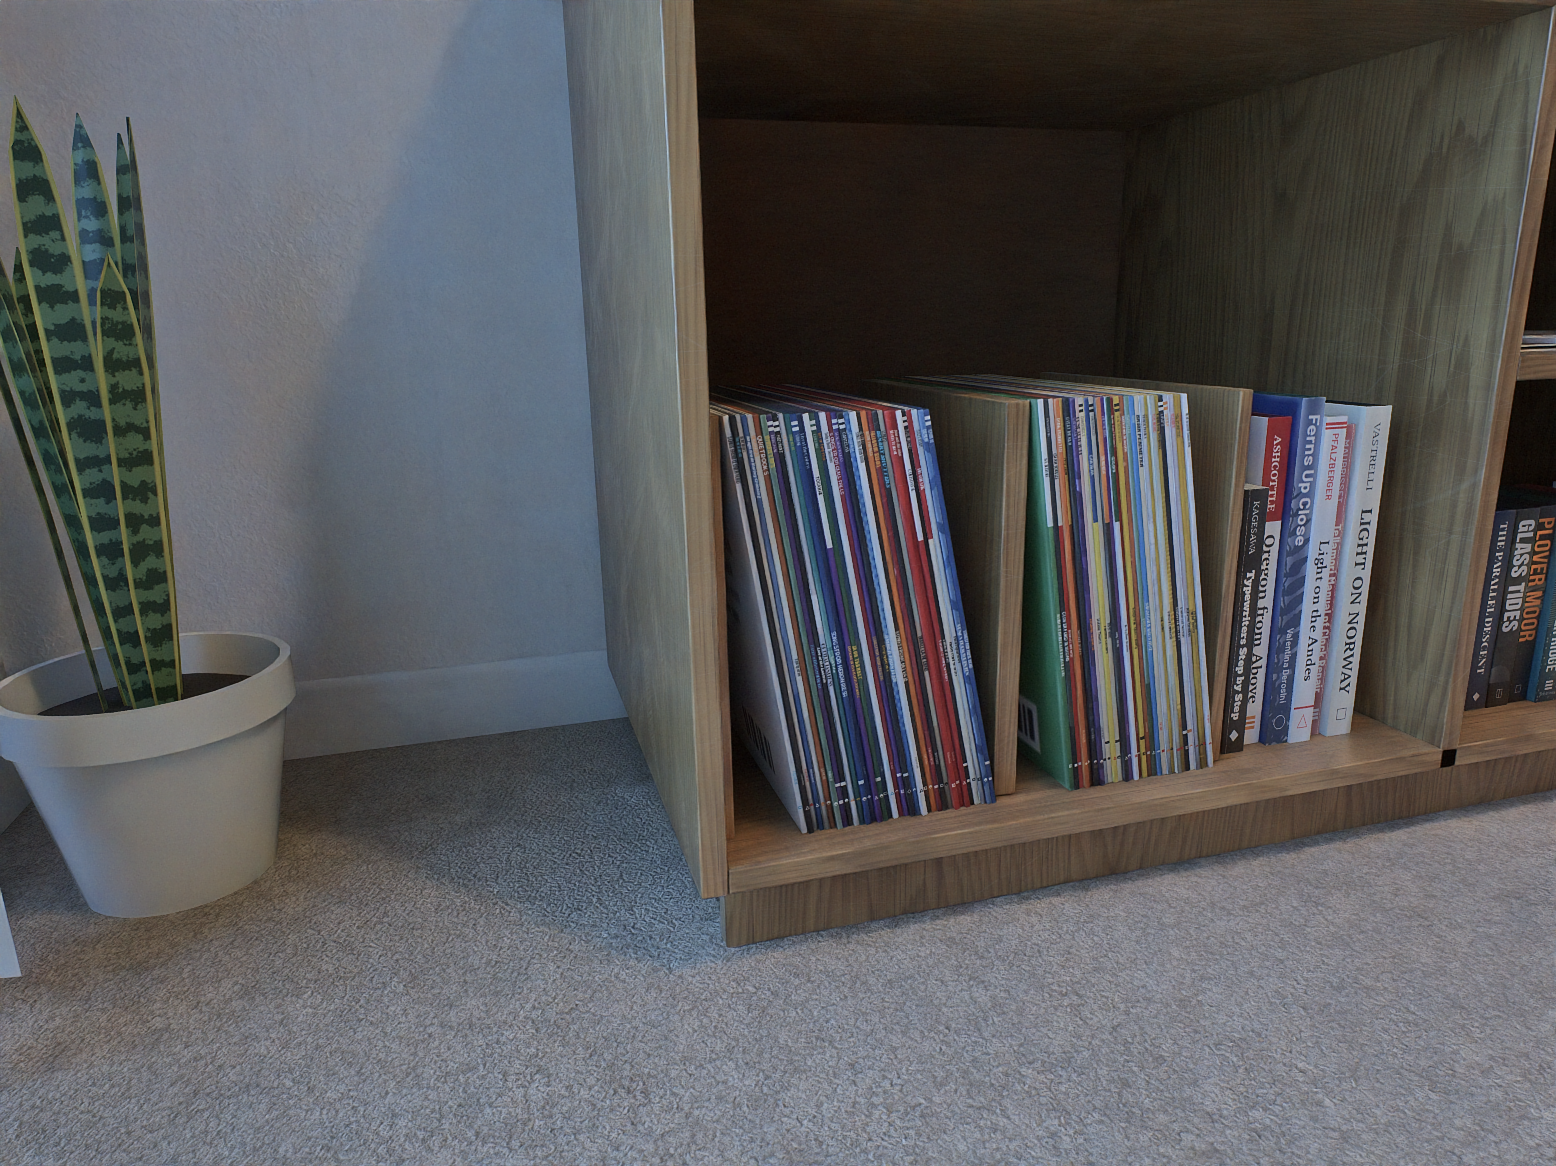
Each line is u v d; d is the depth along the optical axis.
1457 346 0.831
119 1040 0.690
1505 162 0.779
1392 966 0.736
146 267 0.800
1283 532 0.851
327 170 1.018
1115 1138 0.590
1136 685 0.814
